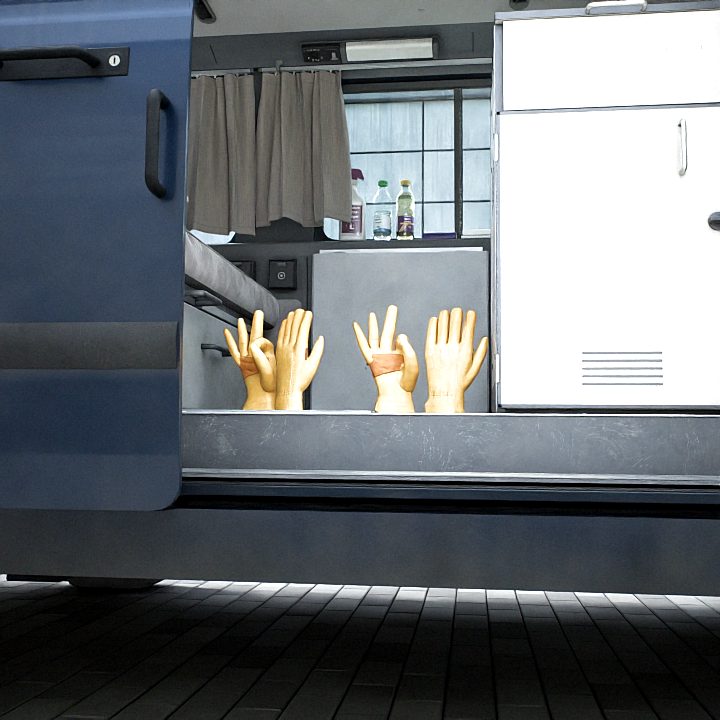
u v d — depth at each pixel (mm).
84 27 1281
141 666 1956
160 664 1975
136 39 1267
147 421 1211
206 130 3027
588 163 1599
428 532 1264
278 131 2973
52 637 2239
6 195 1263
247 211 2990
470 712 1644
